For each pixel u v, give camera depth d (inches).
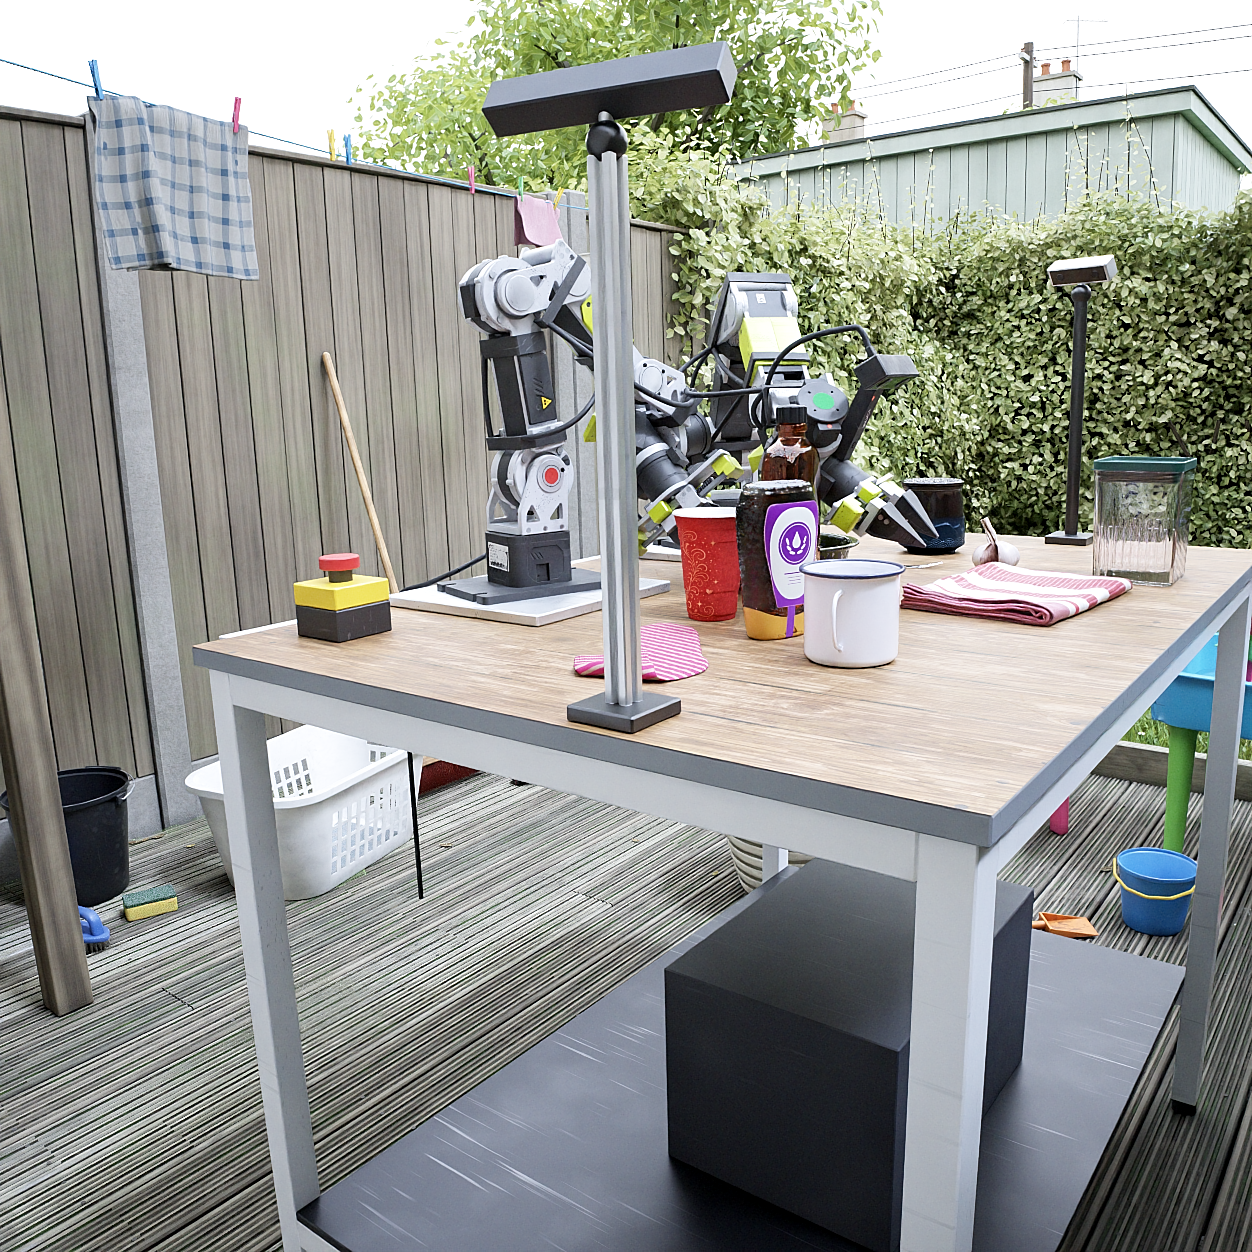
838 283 225.22
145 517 107.97
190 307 110.25
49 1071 70.77
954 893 23.82
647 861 102.22
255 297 116.04
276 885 43.41
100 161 76.96
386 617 42.69
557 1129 50.83
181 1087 68.98
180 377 110.68
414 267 133.08
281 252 118.11
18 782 73.47
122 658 108.55
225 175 86.20
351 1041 74.15
